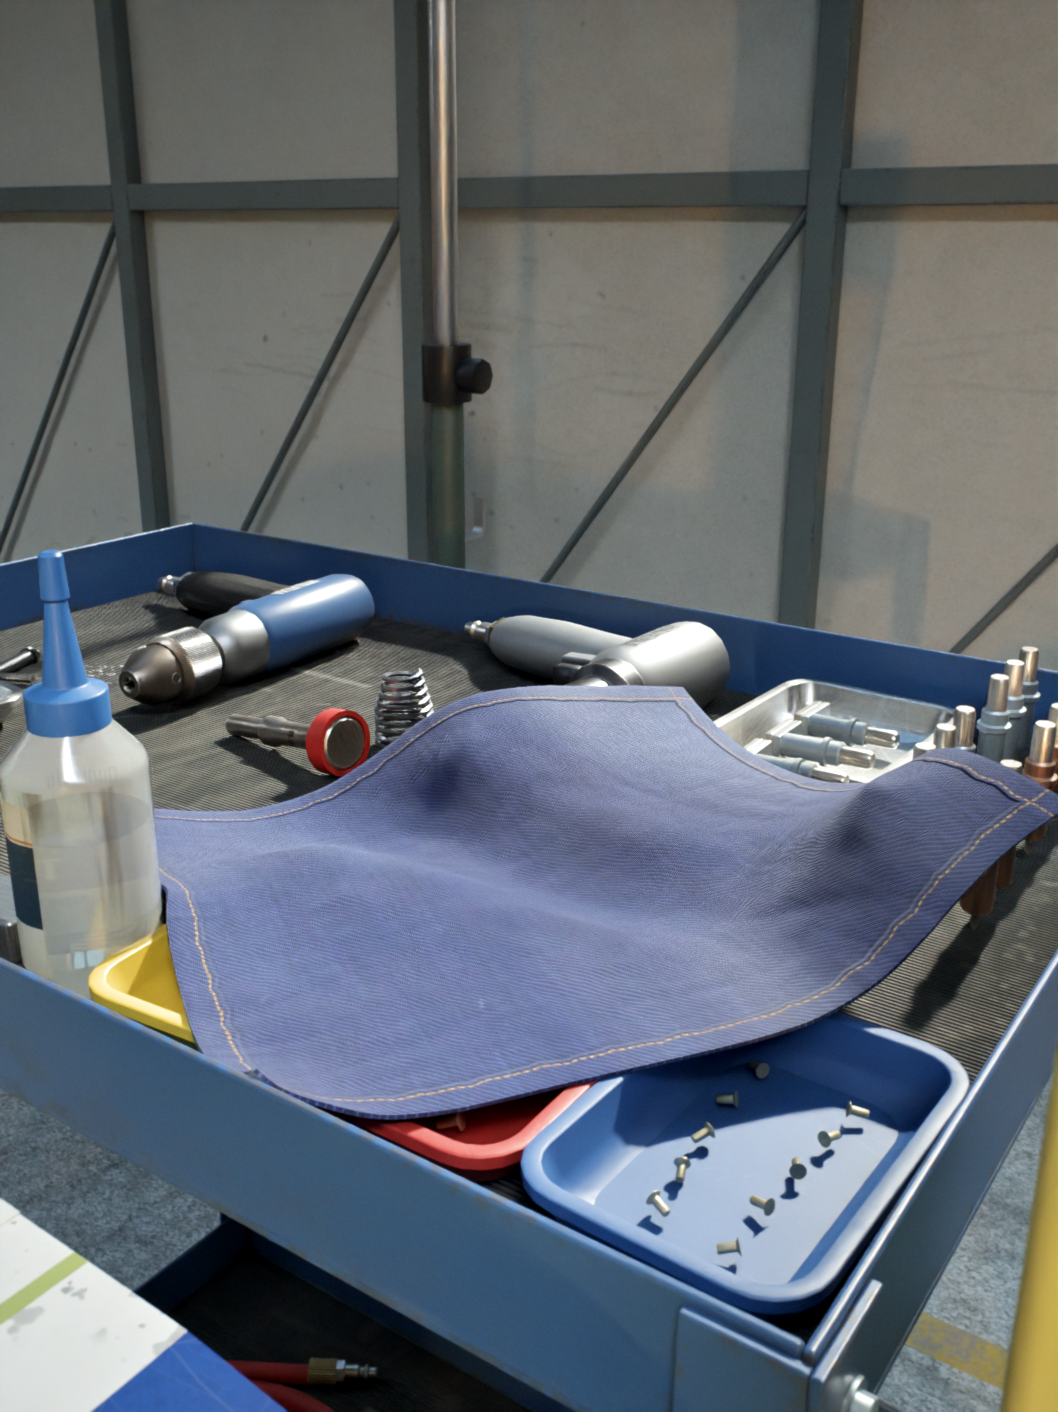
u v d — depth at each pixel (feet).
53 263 9.690
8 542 10.924
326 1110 1.180
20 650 2.576
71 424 10.065
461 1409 3.222
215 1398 0.699
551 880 1.614
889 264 6.529
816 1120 1.209
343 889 1.478
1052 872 1.695
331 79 7.862
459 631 2.697
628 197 7.078
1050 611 6.540
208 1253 3.603
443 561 3.455
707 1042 1.223
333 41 7.782
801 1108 1.225
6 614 2.711
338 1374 3.270
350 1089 1.142
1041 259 6.136
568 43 7.173
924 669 2.161
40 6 9.062
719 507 7.408
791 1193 1.117
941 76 6.167
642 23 6.910
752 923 1.431
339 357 8.400
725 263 7.005
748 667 2.344
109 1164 5.064
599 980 1.321
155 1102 1.134
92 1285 0.760
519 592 2.585
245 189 8.299
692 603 7.670
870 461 6.850
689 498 7.498
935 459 6.658
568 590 2.518
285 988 1.309
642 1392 0.890
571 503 7.955
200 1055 1.086
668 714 1.990
